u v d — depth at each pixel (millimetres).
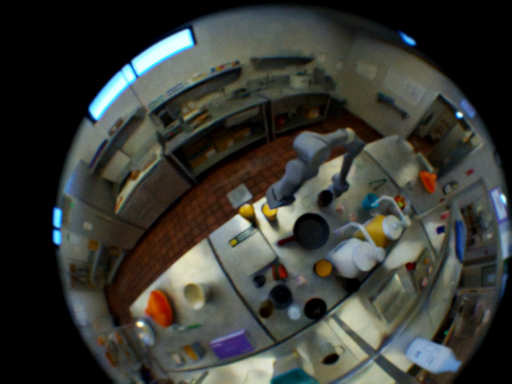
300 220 721
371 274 656
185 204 1788
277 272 607
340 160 861
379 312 498
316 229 721
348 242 526
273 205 485
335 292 635
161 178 1179
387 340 212
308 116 1999
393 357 173
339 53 777
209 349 529
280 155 1982
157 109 690
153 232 1673
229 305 621
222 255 693
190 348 471
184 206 1779
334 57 910
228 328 582
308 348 547
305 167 296
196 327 561
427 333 172
